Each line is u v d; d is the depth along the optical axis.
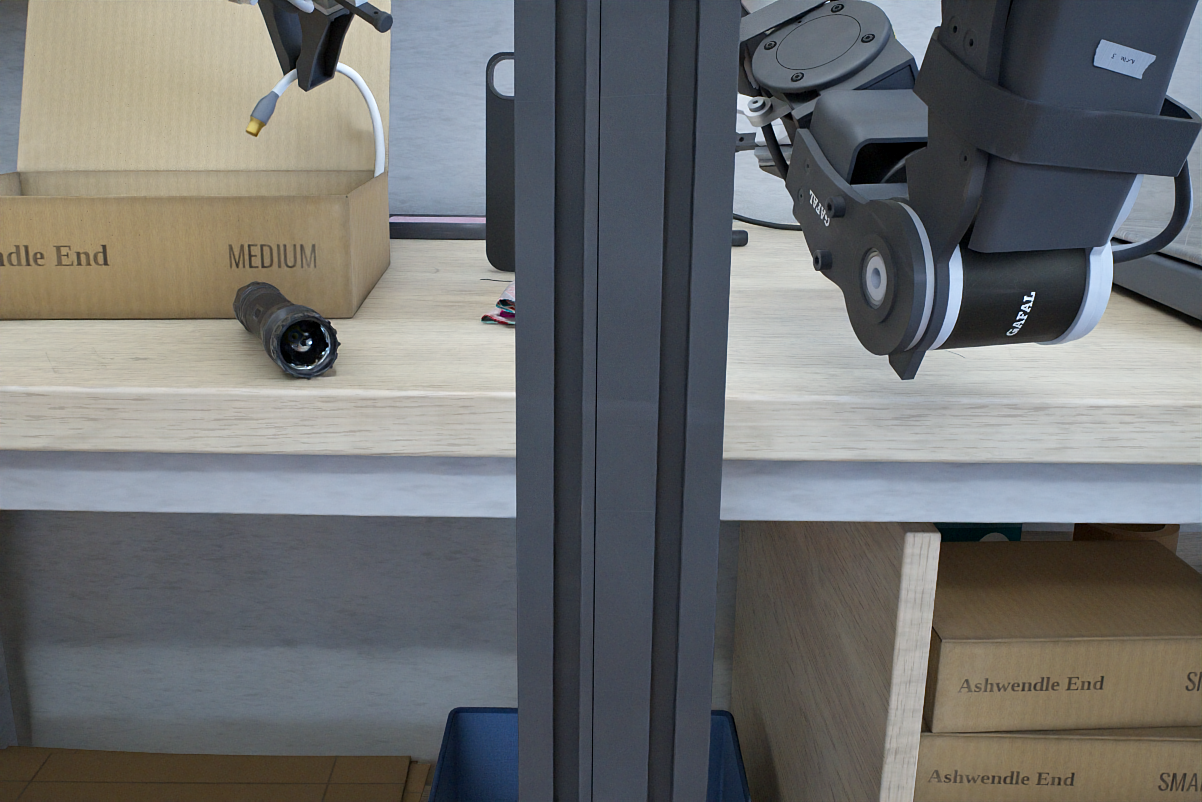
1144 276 0.771
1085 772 0.761
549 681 0.354
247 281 0.681
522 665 0.353
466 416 0.532
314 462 0.574
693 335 0.327
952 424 0.533
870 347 0.441
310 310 0.557
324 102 0.888
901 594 0.621
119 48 0.882
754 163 1.258
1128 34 0.351
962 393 0.539
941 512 0.582
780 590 1.015
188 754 1.312
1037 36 0.347
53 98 0.874
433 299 0.760
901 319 0.415
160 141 0.876
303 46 0.789
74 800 1.214
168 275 0.677
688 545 0.343
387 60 0.897
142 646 1.408
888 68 0.486
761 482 0.577
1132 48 0.354
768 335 0.662
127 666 1.415
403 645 1.407
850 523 0.743
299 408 0.531
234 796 1.230
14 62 1.227
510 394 0.530
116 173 0.870
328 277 0.684
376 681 1.420
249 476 0.576
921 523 0.625
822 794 0.815
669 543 0.352
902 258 0.411
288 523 1.366
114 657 1.412
